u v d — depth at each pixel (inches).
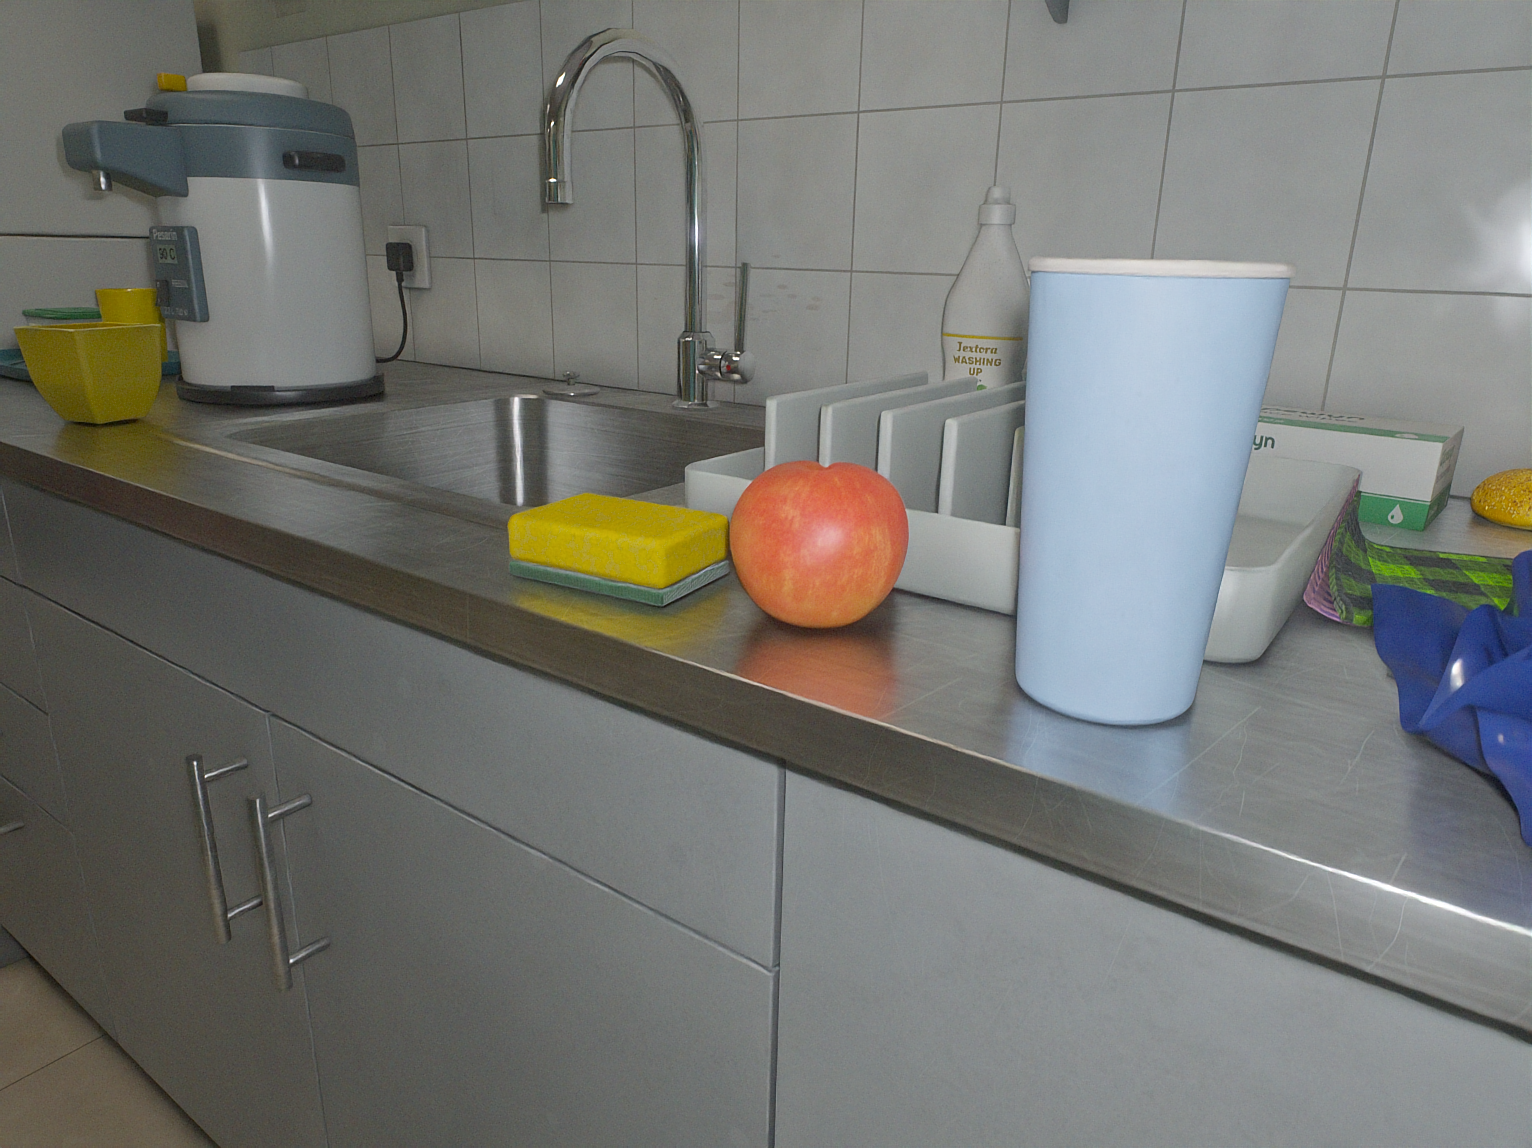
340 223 43.03
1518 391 29.08
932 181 38.04
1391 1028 13.25
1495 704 13.35
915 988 17.92
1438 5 28.14
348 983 31.54
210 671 32.25
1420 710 15.19
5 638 43.91
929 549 20.21
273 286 41.55
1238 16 31.02
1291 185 31.22
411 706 25.63
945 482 21.85
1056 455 14.35
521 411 46.94
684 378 42.87
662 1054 22.77
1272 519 26.90
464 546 23.42
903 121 38.17
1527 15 27.09
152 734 36.39
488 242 53.21
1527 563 15.71
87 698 39.54
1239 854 12.32
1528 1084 12.44
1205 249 33.07
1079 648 14.85
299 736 29.65
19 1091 52.64
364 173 58.02
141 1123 50.92
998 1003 16.92
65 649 39.74
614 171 47.04
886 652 17.76
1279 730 15.13
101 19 58.52
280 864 32.48
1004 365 34.16
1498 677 13.18
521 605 19.67
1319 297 31.47
